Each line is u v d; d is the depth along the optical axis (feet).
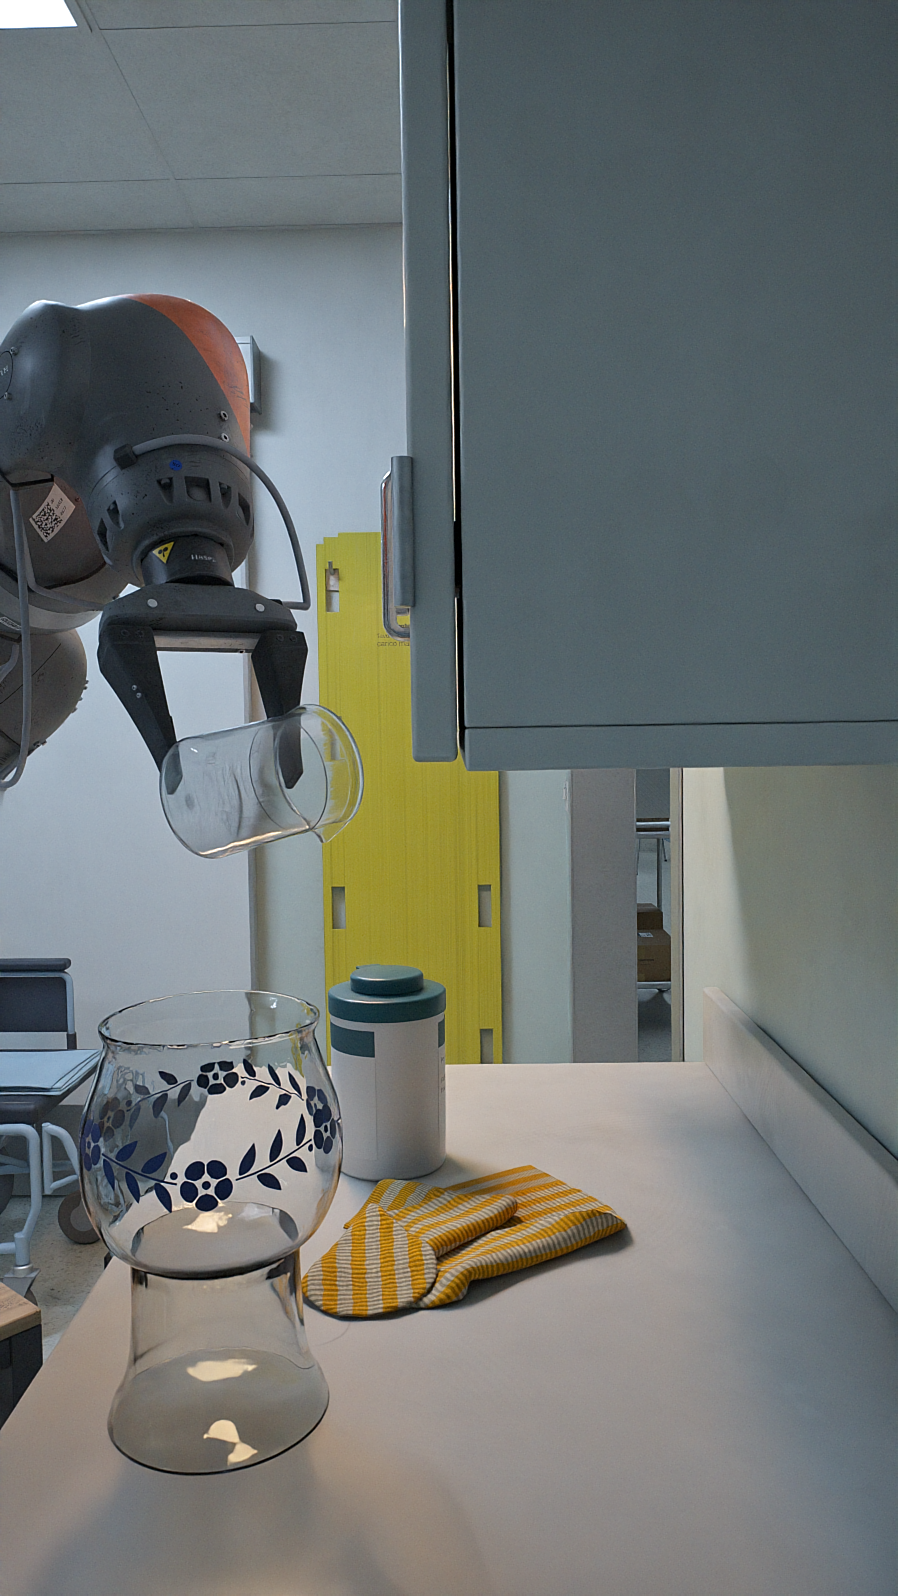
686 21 1.454
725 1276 2.669
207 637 2.194
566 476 1.487
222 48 7.484
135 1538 1.828
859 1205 2.694
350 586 10.212
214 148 8.754
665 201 1.466
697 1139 3.563
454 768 10.275
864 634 1.491
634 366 1.478
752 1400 2.175
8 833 10.230
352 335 10.193
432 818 10.300
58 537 2.673
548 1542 1.803
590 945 9.807
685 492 1.485
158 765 2.052
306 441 10.251
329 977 10.387
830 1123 2.896
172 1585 1.725
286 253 10.165
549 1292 2.607
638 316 1.475
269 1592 1.708
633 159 1.464
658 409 1.480
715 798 4.426
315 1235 2.924
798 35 1.452
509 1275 2.692
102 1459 2.029
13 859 10.242
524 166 1.467
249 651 2.307
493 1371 2.288
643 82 1.459
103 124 8.386
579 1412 2.146
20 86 7.881
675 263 1.470
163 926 10.251
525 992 10.485
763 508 1.485
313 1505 1.899
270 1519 1.867
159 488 2.170
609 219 1.469
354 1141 3.283
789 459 1.481
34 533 2.625
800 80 1.455
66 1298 8.533
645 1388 2.221
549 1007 10.489
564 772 10.370
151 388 2.228
